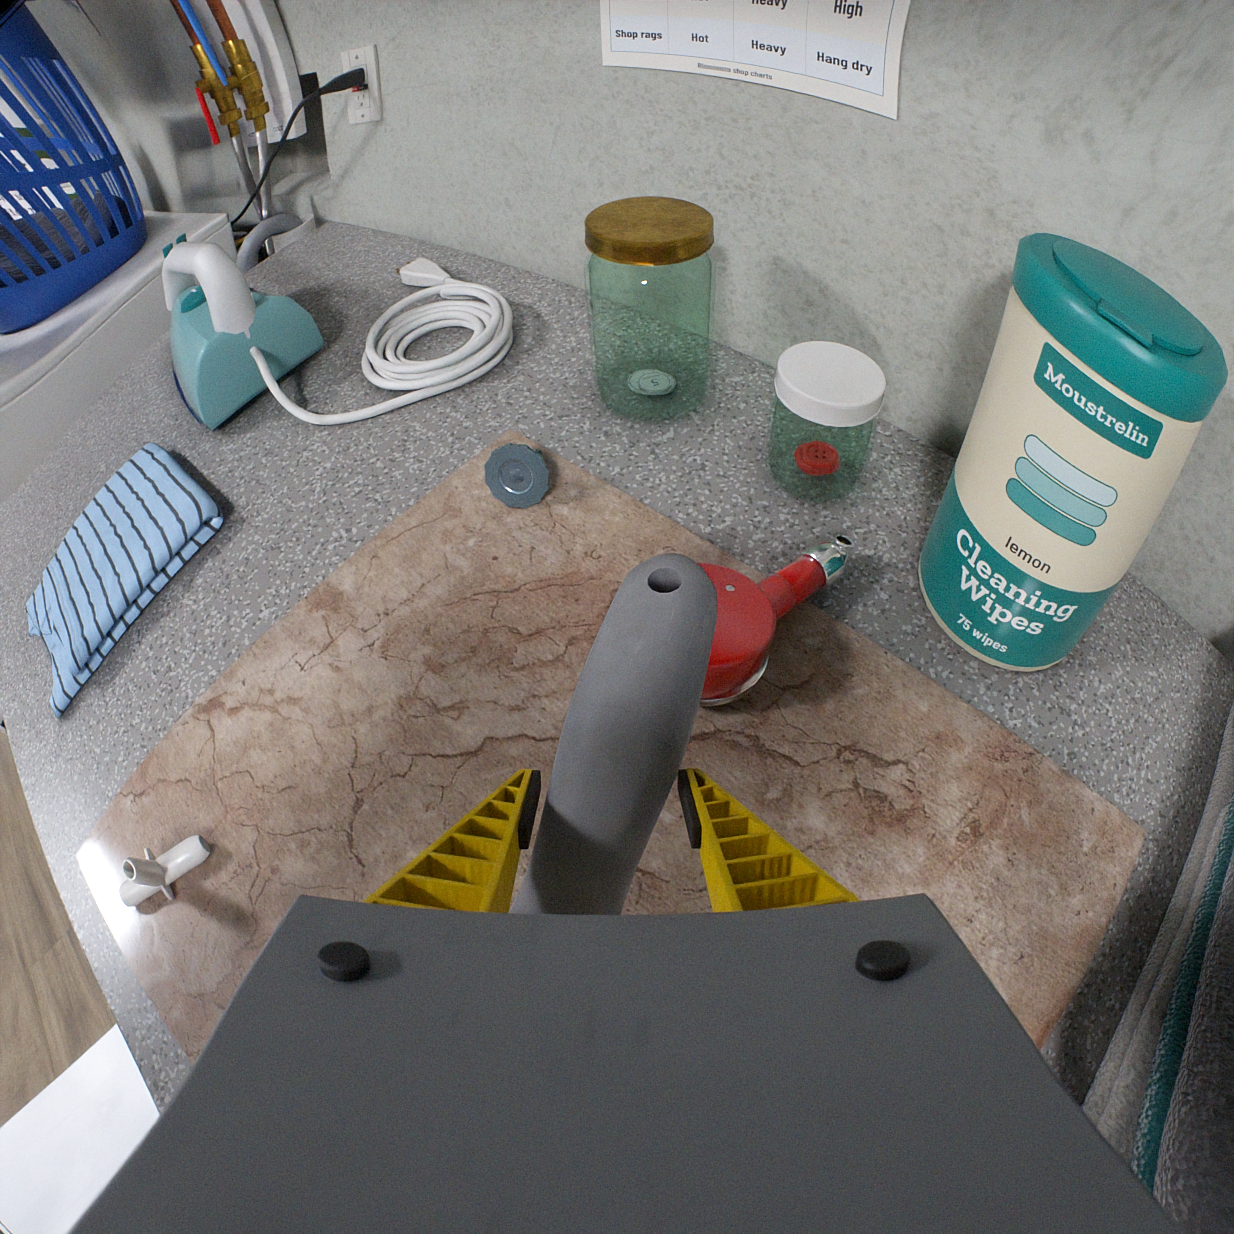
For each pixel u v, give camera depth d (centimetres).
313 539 39.7
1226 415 24.6
